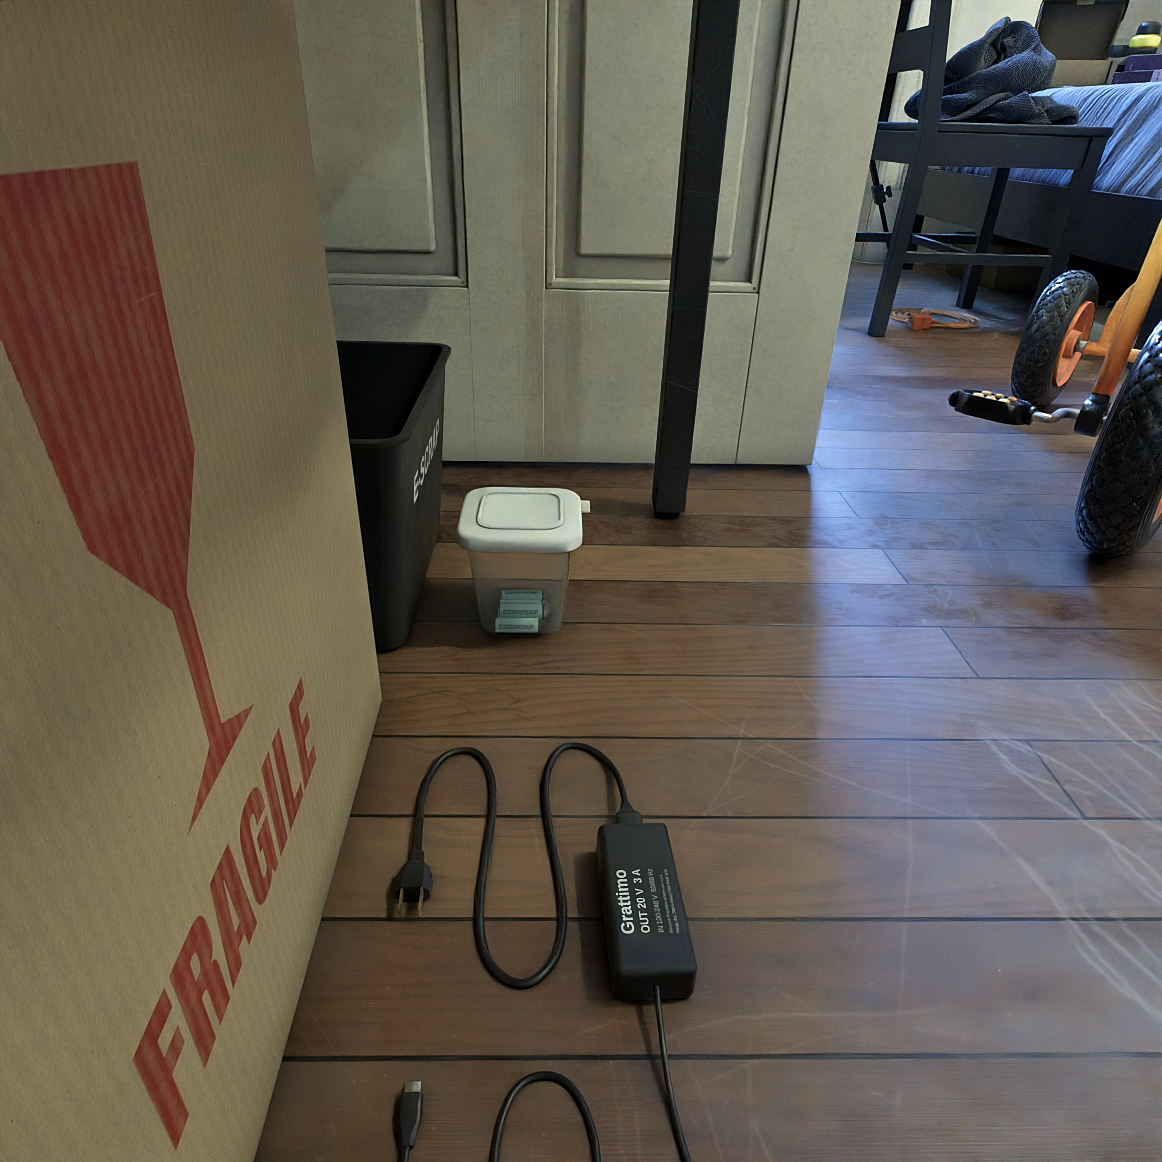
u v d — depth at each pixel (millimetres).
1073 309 1296
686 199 811
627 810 551
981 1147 391
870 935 492
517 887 516
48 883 214
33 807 208
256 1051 376
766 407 1102
